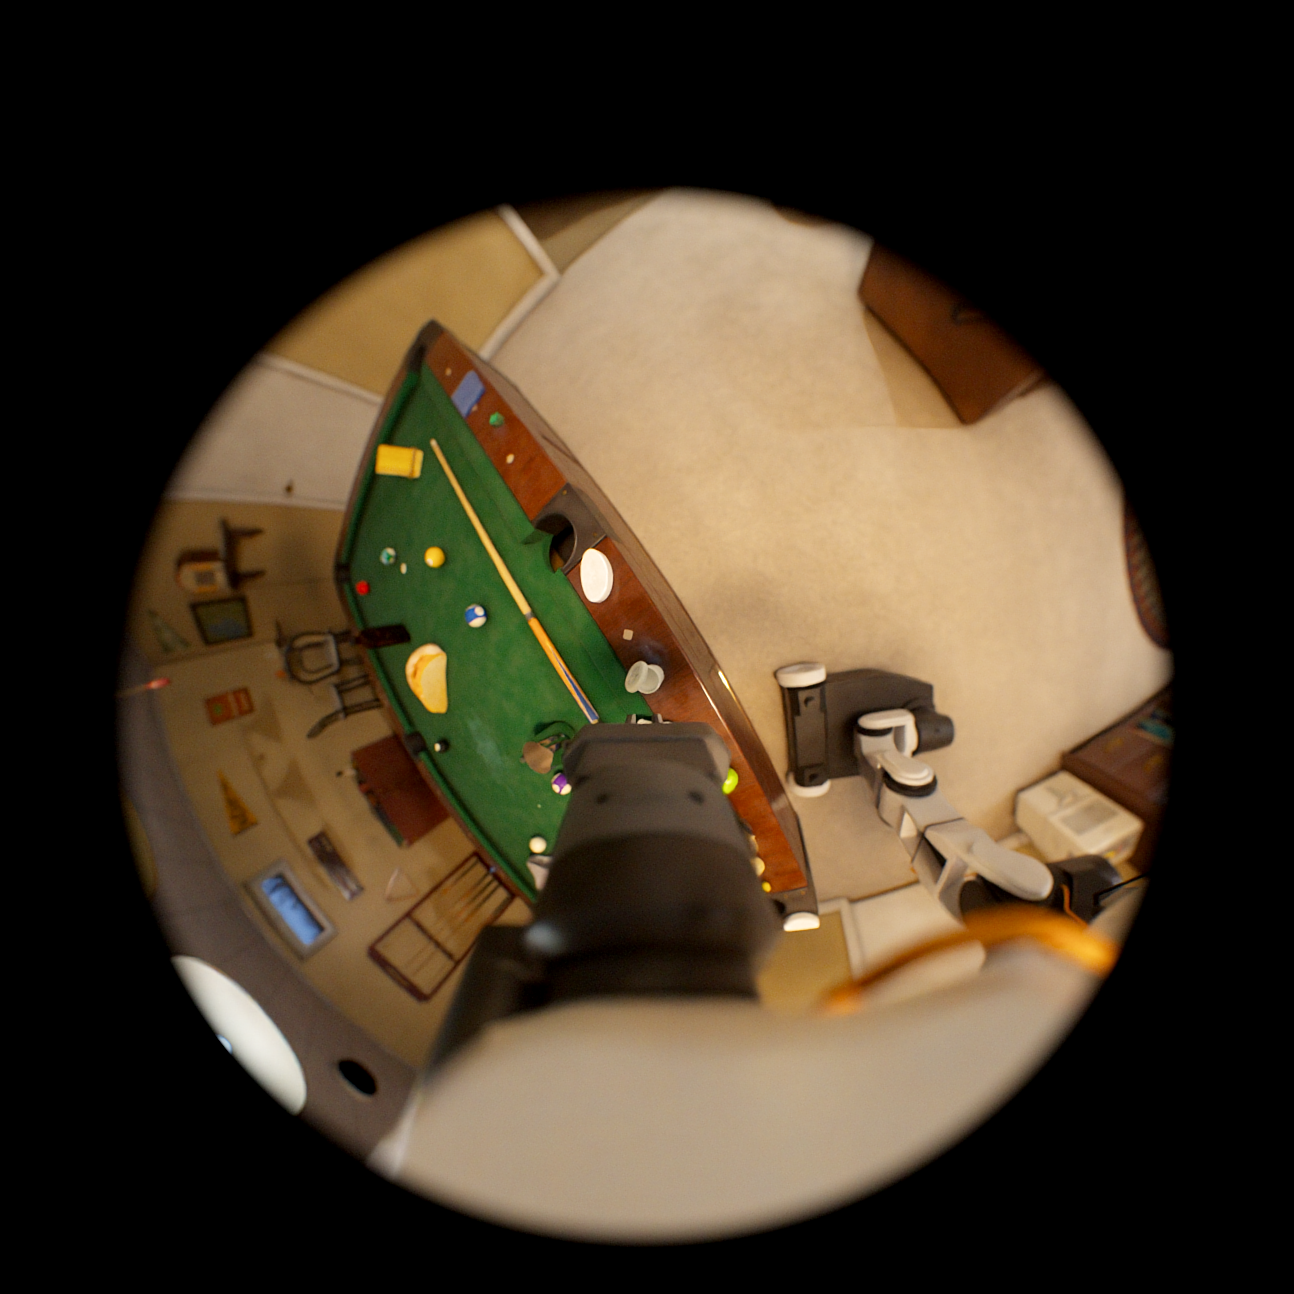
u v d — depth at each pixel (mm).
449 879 2152
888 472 641
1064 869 143
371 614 856
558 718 638
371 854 1673
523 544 508
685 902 54
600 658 495
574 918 54
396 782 1927
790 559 929
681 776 105
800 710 938
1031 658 599
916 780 460
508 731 725
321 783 1537
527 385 917
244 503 546
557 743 563
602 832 78
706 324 580
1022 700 665
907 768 498
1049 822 526
